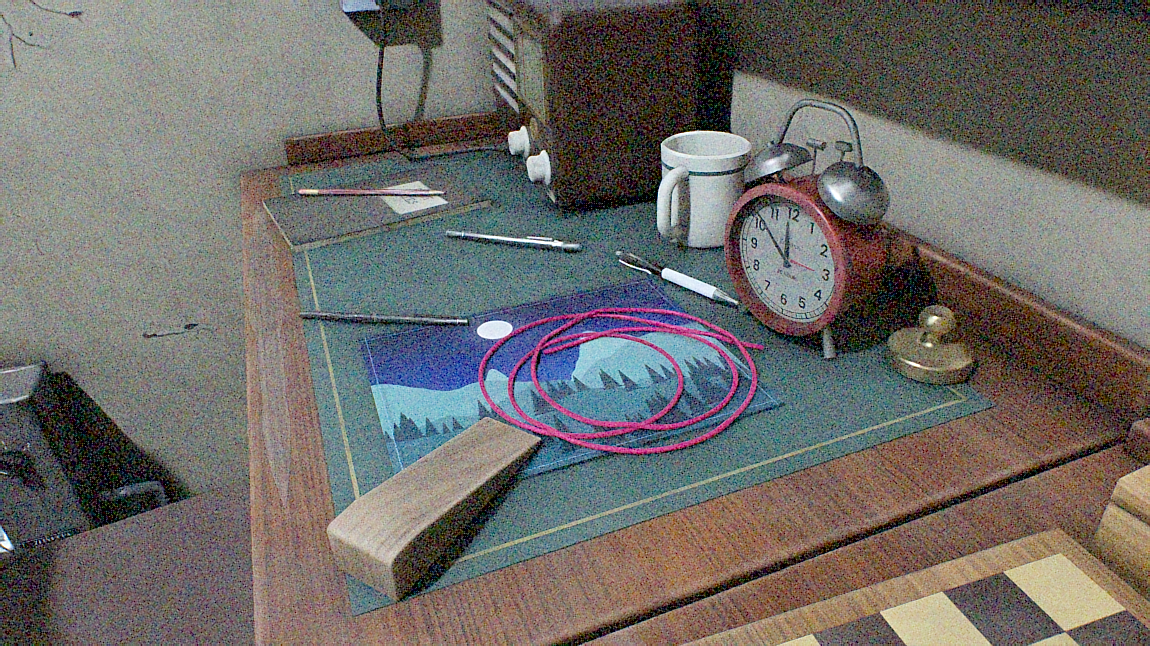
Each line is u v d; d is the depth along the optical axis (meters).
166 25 0.856
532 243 0.708
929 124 0.569
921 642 0.317
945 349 0.505
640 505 0.412
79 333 0.972
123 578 0.749
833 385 0.503
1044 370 0.503
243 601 0.720
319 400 0.509
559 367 0.529
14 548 0.962
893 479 0.424
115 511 1.104
